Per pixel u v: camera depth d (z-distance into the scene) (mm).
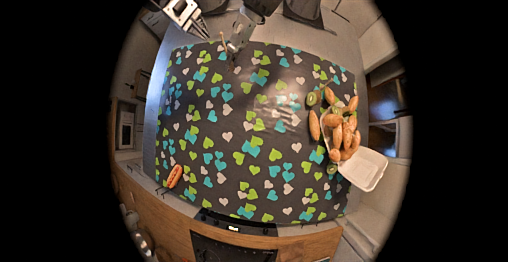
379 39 554
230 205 465
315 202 463
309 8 407
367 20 585
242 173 470
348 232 445
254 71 483
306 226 607
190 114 478
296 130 474
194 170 470
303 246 471
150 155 473
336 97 479
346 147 359
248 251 470
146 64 1159
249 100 479
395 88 1424
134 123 904
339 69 484
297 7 432
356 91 481
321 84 481
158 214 479
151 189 588
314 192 465
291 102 478
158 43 1310
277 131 475
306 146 472
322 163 469
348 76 483
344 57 488
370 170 292
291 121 476
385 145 1379
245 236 498
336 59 487
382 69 1047
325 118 411
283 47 487
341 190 464
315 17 455
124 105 822
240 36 225
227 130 475
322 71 483
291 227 613
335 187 465
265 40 489
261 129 475
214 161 471
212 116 477
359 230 376
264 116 477
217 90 481
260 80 482
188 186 467
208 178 469
